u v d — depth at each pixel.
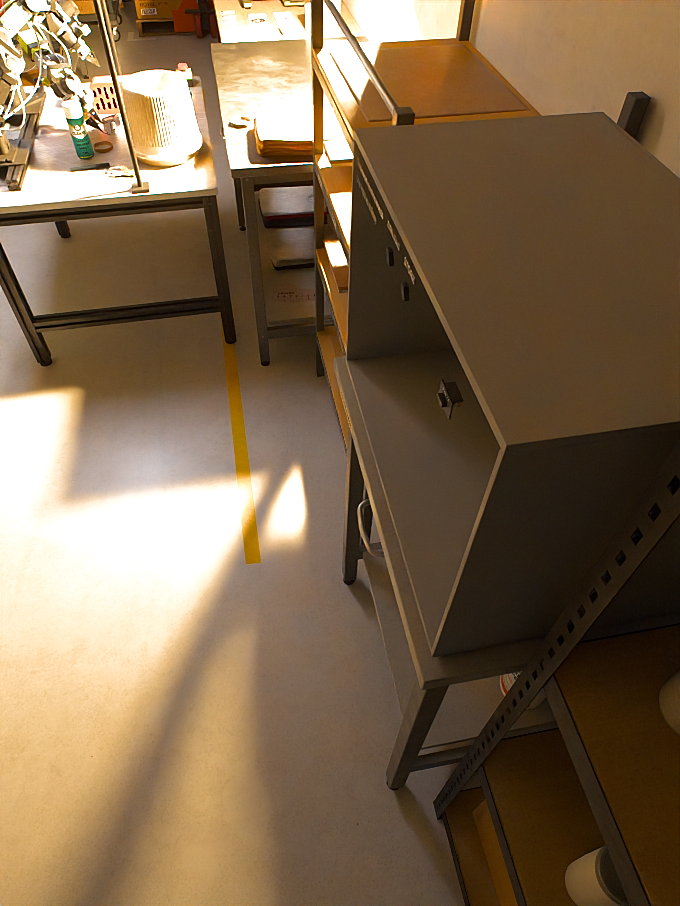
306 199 2.970
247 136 2.058
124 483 2.179
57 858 1.455
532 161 0.838
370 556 1.768
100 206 2.112
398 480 1.044
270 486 2.176
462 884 1.361
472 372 0.561
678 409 0.533
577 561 0.702
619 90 1.109
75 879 1.429
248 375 2.549
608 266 0.675
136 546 2.012
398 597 0.935
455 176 0.808
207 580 1.934
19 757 1.597
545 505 0.591
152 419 2.381
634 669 0.757
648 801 0.663
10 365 2.574
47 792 1.545
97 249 3.152
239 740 1.629
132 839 1.482
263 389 2.495
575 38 1.219
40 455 2.259
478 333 0.598
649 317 0.616
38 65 2.168
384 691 1.716
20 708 1.677
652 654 0.769
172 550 2.003
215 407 2.427
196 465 2.235
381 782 1.567
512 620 0.806
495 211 0.750
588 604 0.638
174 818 1.511
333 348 2.284
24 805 1.526
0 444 2.291
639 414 0.528
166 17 5.283
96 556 1.986
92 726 1.648
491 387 0.548
